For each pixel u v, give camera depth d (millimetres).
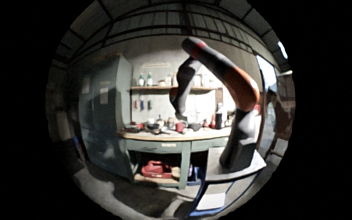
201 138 915
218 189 743
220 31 1614
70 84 1540
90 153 1041
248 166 241
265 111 961
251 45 1620
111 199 394
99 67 1057
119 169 1040
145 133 1000
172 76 1519
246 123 347
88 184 387
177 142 936
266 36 1106
